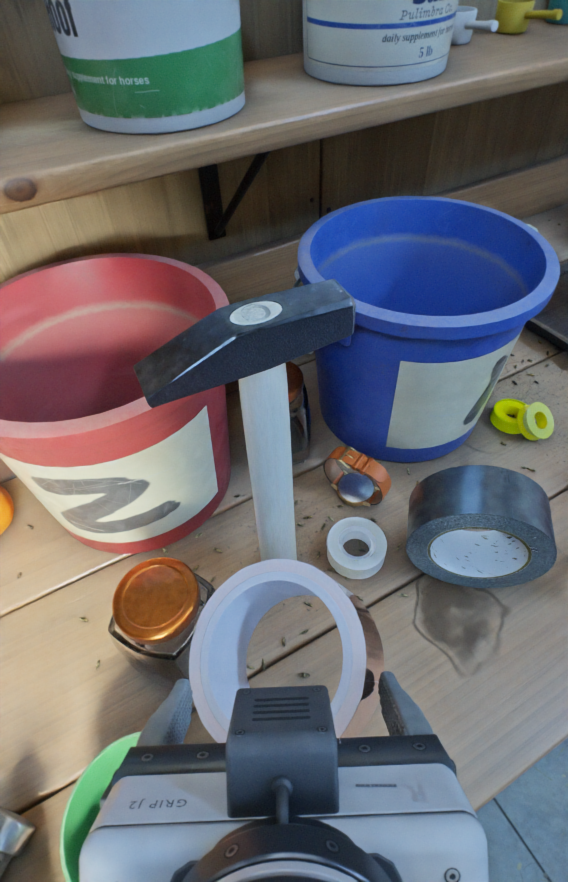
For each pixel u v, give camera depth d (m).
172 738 0.216
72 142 0.389
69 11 0.345
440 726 0.381
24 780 0.366
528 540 0.381
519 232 0.487
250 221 0.674
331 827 0.132
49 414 0.521
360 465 0.485
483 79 0.480
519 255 0.493
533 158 0.861
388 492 0.526
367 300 0.610
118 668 0.417
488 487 0.383
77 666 0.419
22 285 0.452
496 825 1.051
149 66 0.360
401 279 0.597
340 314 0.262
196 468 0.437
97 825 0.138
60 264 0.464
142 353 0.544
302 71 0.509
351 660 0.244
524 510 0.373
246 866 0.115
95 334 0.518
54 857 0.337
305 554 0.481
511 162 0.842
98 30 0.346
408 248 0.570
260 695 0.165
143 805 0.144
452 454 0.558
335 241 0.530
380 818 0.136
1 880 0.330
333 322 0.263
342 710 0.236
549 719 0.382
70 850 0.301
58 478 0.377
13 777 0.368
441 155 0.760
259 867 0.112
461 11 0.568
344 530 0.476
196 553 0.486
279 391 0.289
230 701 0.272
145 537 0.463
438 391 0.457
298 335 0.259
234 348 0.247
